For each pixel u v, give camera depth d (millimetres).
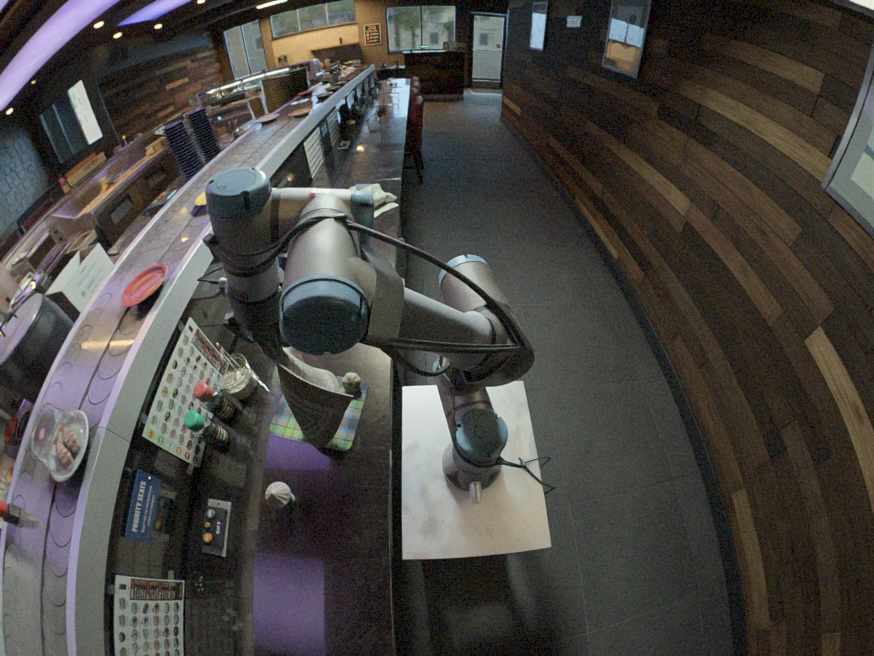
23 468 284
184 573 489
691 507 1160
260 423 743
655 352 1711
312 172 1586
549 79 2595
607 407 1531
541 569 1081
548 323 1881
